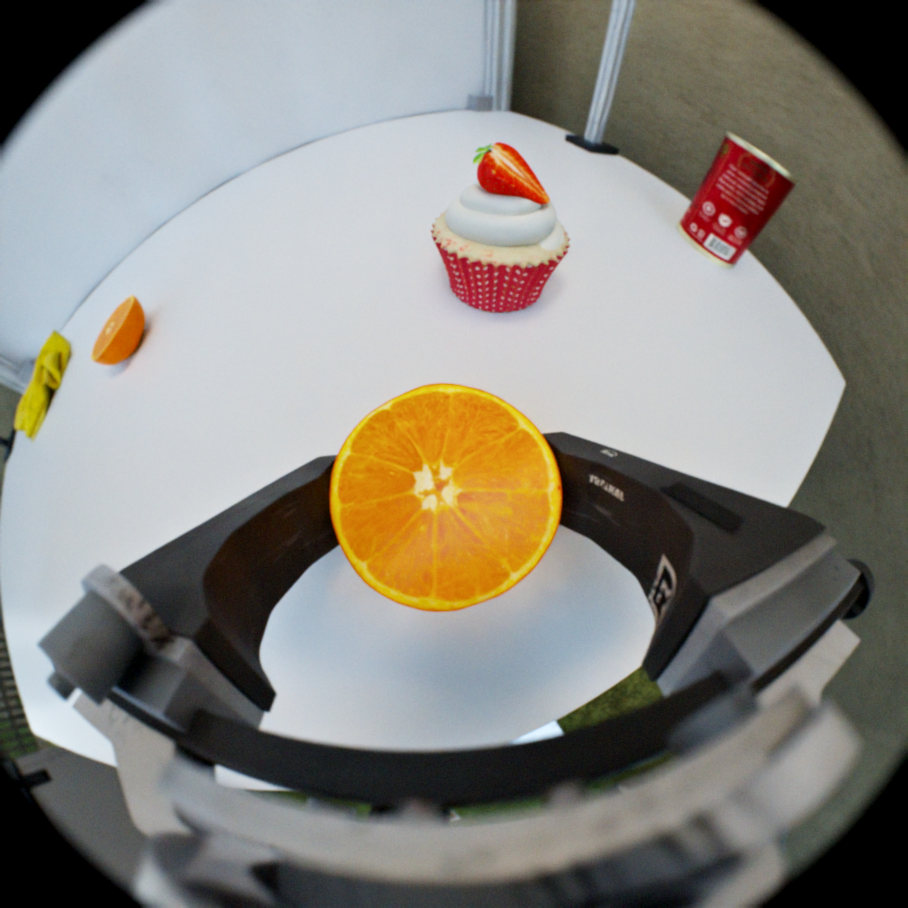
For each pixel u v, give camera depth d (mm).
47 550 104
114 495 119
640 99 201
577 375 129
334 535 87
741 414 121
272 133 252
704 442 117
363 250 164
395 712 89
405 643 98
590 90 251
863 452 166
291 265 166
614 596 100
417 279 152
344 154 249
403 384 130
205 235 210
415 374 132
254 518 60
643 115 224
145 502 117
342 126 296
